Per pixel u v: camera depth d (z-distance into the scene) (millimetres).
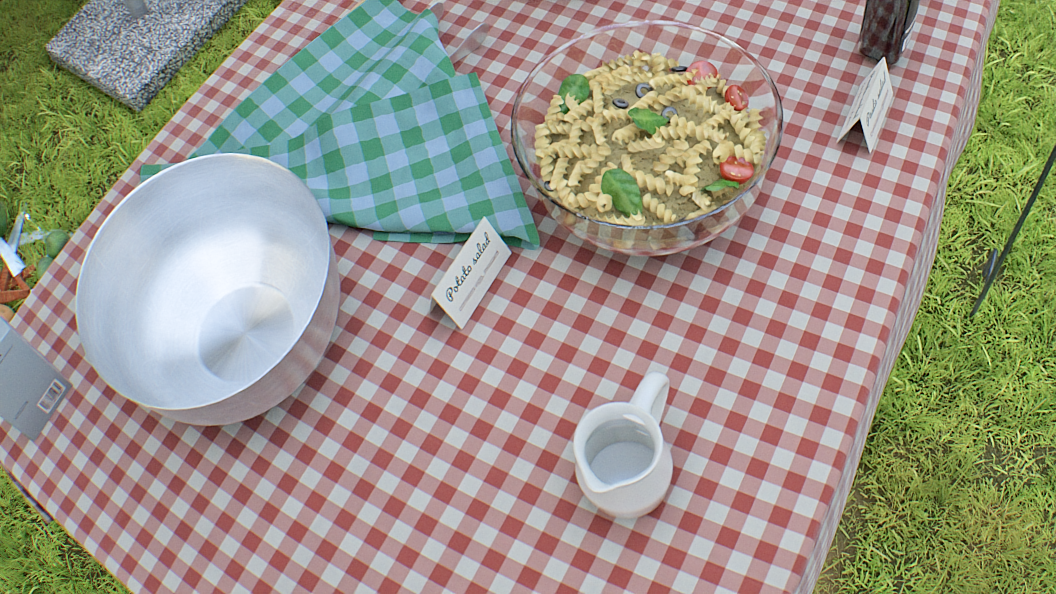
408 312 717
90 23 1915
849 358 705
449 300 695
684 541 599
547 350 701
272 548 564
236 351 674
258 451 618
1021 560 1233
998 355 1476
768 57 935
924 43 957
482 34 930
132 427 614
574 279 748
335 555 569
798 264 765
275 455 618
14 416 557
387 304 721
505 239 768
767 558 591
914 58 941
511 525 600
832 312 734
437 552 580
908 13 867
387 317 713
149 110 1760
